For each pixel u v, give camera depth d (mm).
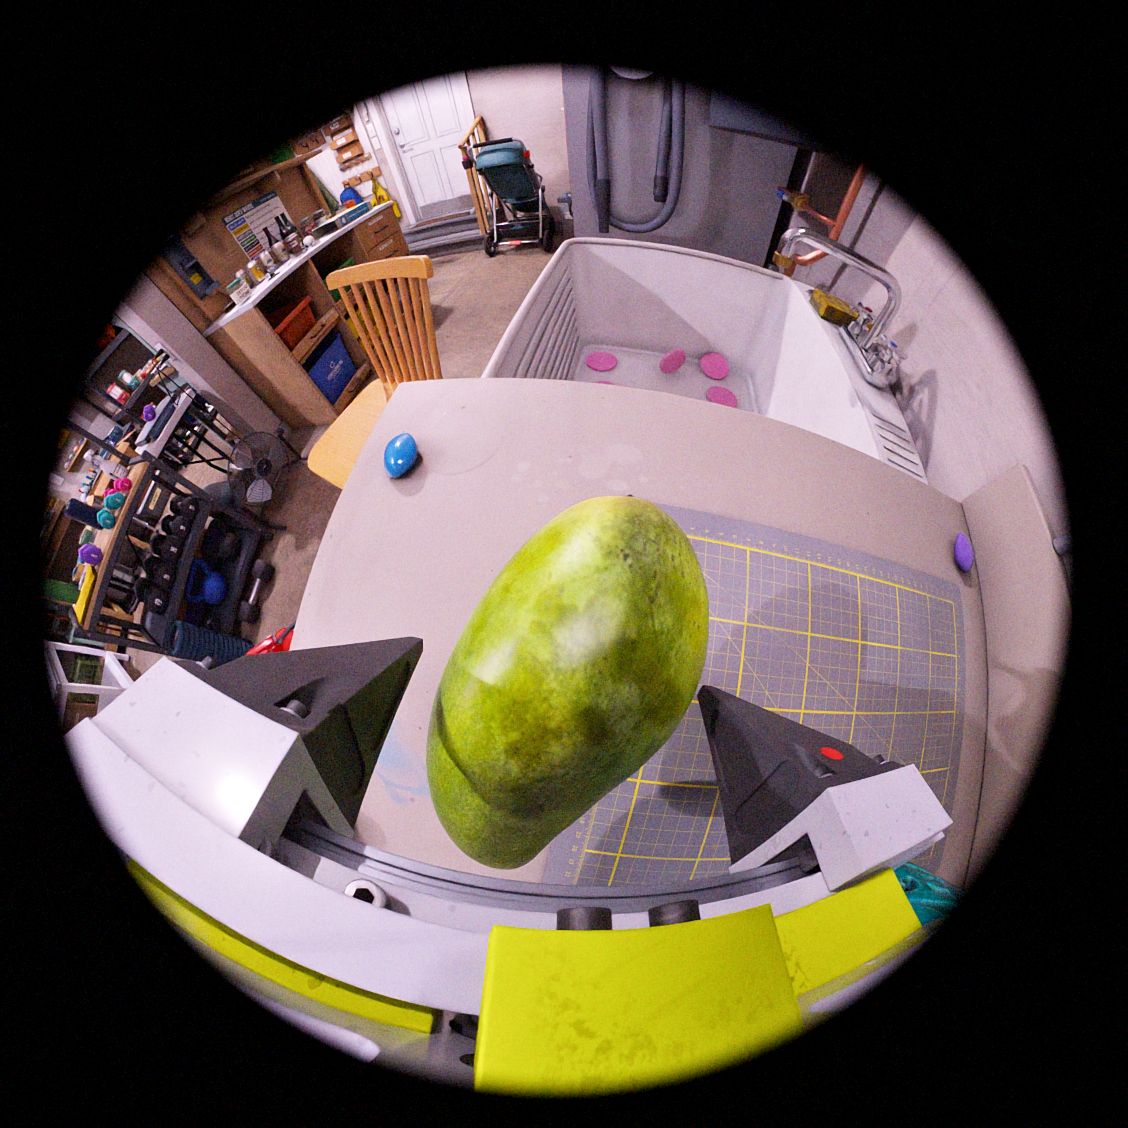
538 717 82
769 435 235
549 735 82
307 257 807
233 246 650
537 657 83
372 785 184
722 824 158
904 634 174
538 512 229
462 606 215
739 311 552
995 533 151
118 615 1246
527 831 89
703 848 154
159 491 1600
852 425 328
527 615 86
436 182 1682
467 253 2190
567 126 378
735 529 211
